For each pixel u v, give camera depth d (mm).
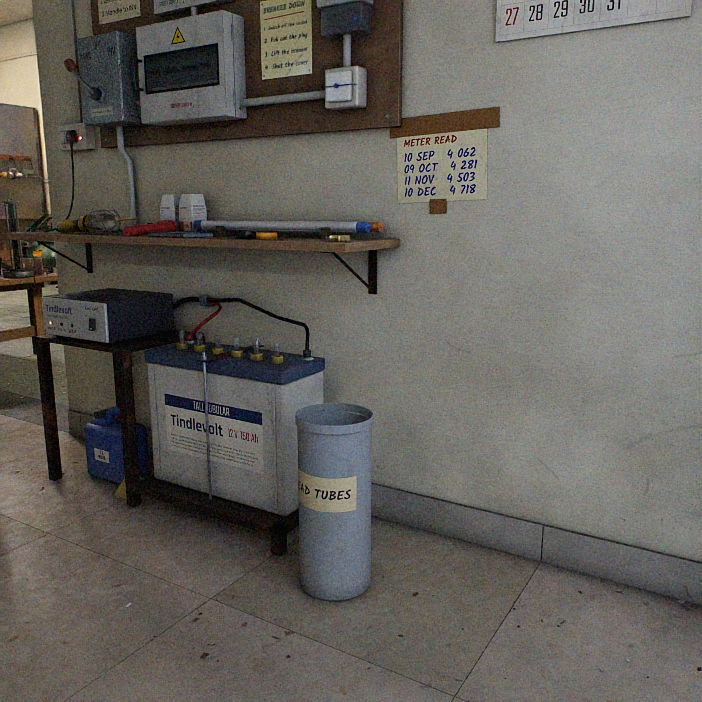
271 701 1210
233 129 1945
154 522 1903
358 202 1792
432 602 1515
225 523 1897
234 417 1796
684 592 1517
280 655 1335
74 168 2370
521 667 1300
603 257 1490
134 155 2202
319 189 1849
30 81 7957
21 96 8094
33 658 1327
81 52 2085
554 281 1556
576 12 1423
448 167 1640
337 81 1666
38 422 2799
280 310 1997
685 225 1393
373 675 1278
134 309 2014
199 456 1895
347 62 1686
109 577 1619
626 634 1400
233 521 1784
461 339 1705
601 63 1422
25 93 8045
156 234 1862
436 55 1608
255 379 1730
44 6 2303
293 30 1779
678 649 1353
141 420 2423
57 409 2982
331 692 1233
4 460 2375
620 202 1451
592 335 1532
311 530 1500
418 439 1825
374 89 1688
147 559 1702
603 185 1463
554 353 1586
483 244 1630
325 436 1437
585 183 1482
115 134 2205
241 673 1283
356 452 1459
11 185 7786
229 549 1752
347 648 1356
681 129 1366
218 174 2029
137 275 2297
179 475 1955
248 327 2075
